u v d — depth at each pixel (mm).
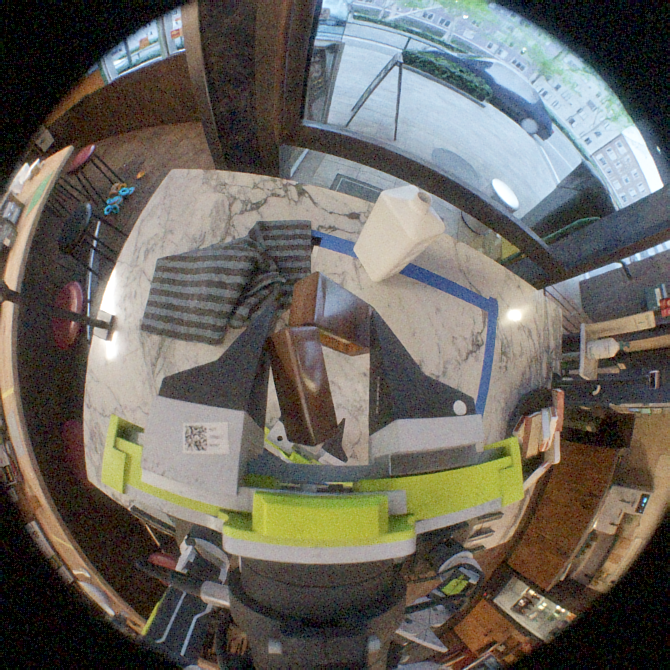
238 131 448
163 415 61
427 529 61
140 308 357
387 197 279
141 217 372
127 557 451
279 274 379
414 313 461
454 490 70
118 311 344
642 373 526
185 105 1055
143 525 775
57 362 571
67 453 390
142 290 361
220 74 236
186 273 372
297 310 108
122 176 1108
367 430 415
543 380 528
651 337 421
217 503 51
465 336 480
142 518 272
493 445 93
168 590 101
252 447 76
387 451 78
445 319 475
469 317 489
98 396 308
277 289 389
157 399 63
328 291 111
